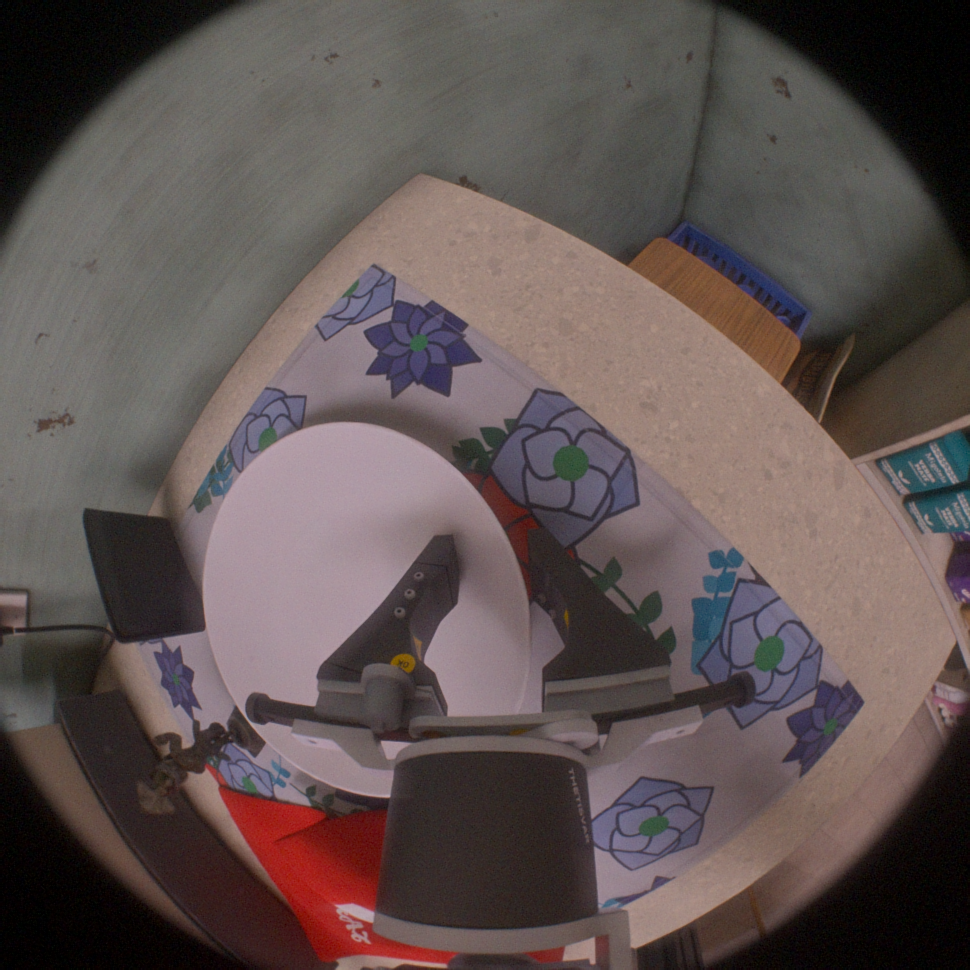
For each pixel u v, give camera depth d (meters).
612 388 0.197
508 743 0.077
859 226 0.352
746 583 0.165
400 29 0.127
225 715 0.228
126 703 0.270
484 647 0.171
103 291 0.138
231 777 0.220
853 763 0.117
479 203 0.237
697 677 0.163
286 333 0.259
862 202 0.304
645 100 0.328
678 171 0.560
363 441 0.191
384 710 0.092
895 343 0.457
